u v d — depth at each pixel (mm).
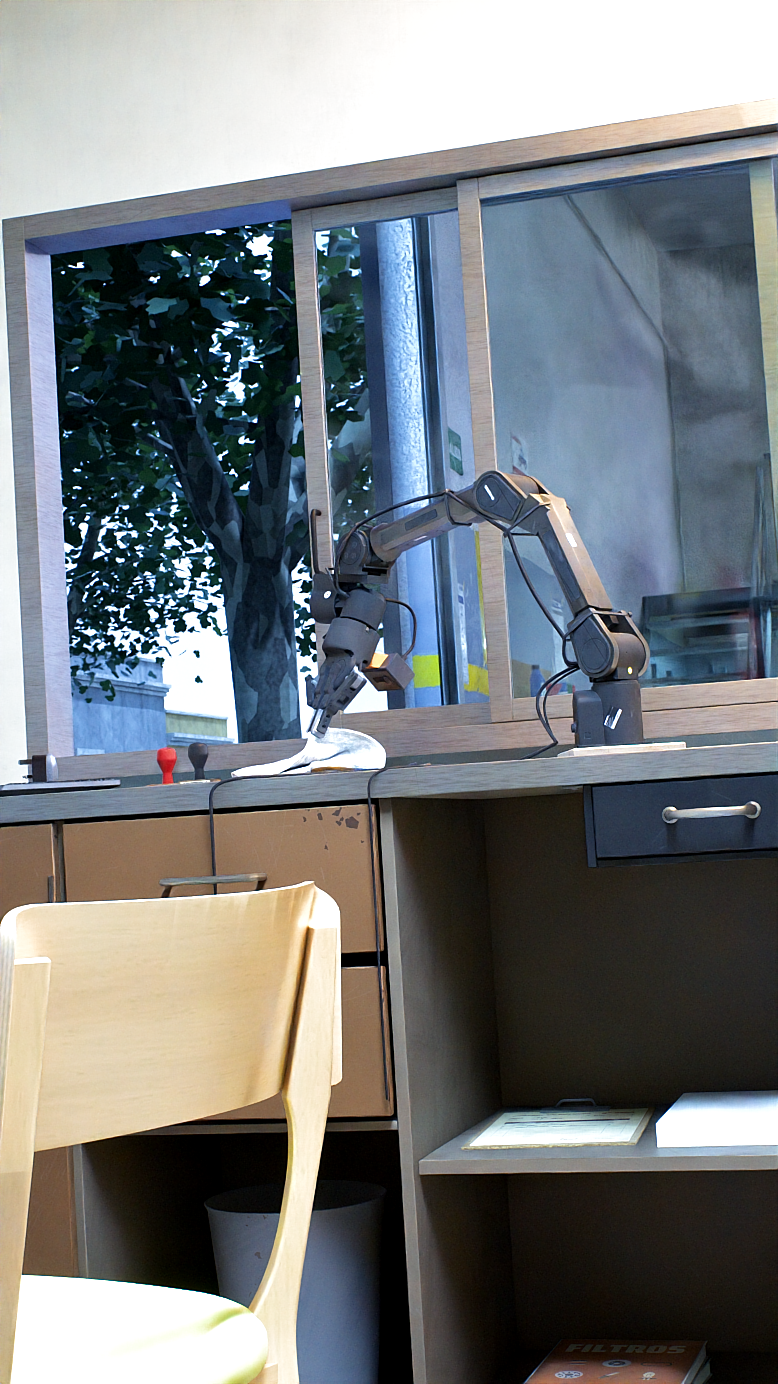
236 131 3283
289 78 3263
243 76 3285
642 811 2499
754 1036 2961
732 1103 2727
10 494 3361
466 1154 2617
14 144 3394
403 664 2951
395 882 2599
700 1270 2965
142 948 1561
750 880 2975
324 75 3246
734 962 2975
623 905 3025
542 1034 3049
